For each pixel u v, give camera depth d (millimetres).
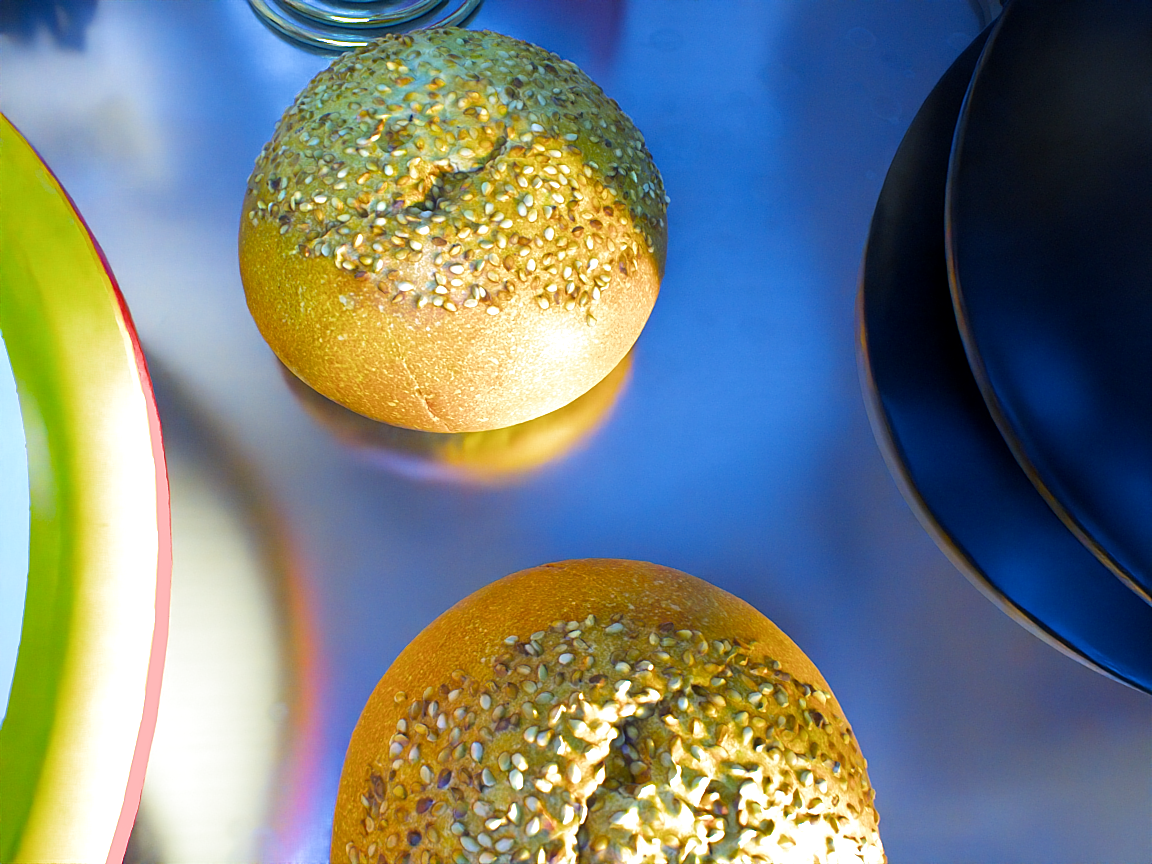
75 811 80
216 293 156
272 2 184
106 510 91
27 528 92
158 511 93
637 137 146
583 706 100
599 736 99
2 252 102
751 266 169
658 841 94
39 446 95
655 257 143
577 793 96
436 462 147
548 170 130
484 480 147
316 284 128
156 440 97
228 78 175
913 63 195
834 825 100
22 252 102
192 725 128
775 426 156
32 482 94
